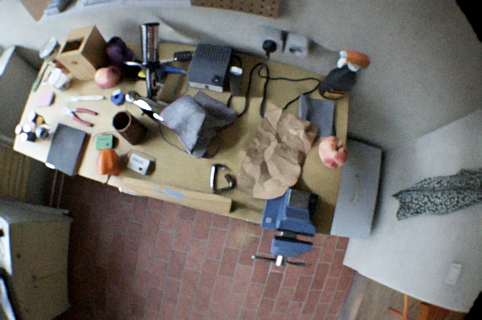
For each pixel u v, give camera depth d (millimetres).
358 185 1164
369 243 1260
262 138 750
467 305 195
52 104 770
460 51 287
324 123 754
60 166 719
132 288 1487
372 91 772
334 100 772
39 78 779
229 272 1515
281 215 651
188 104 673
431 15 272
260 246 1541
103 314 1444
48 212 1334
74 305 1442
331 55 665
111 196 1576
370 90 771
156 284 1495
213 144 748
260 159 741
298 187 732
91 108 765
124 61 760
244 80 778
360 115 997
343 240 1542
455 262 468
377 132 1104
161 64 720
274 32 618
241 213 721
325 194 729
